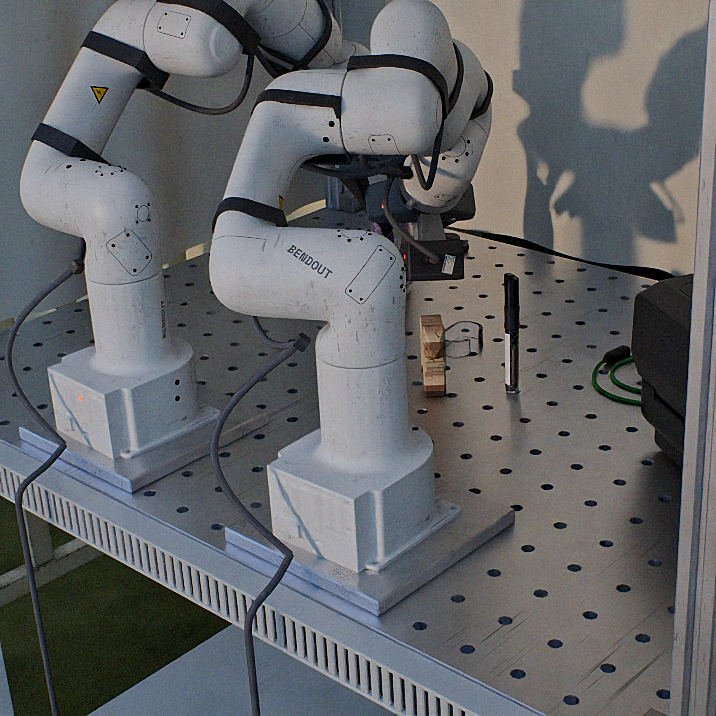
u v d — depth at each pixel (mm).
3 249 1783
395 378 1193
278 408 1536
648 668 1084
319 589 1208
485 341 1673
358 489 1183
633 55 1764
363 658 1128
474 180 2008
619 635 1125
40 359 1693
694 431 855
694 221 1770
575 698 1060
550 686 1070
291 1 1462
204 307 1820
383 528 1196
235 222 1188
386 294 1152
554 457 1402
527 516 1301
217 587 1251
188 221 2018
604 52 1781
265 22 1463
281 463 1233
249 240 1172
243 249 1169
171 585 1300
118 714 2055
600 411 1489
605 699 1053
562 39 1811
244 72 2000
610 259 1884
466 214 1635
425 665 1107
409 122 1255
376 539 1201
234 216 1192
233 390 1584
